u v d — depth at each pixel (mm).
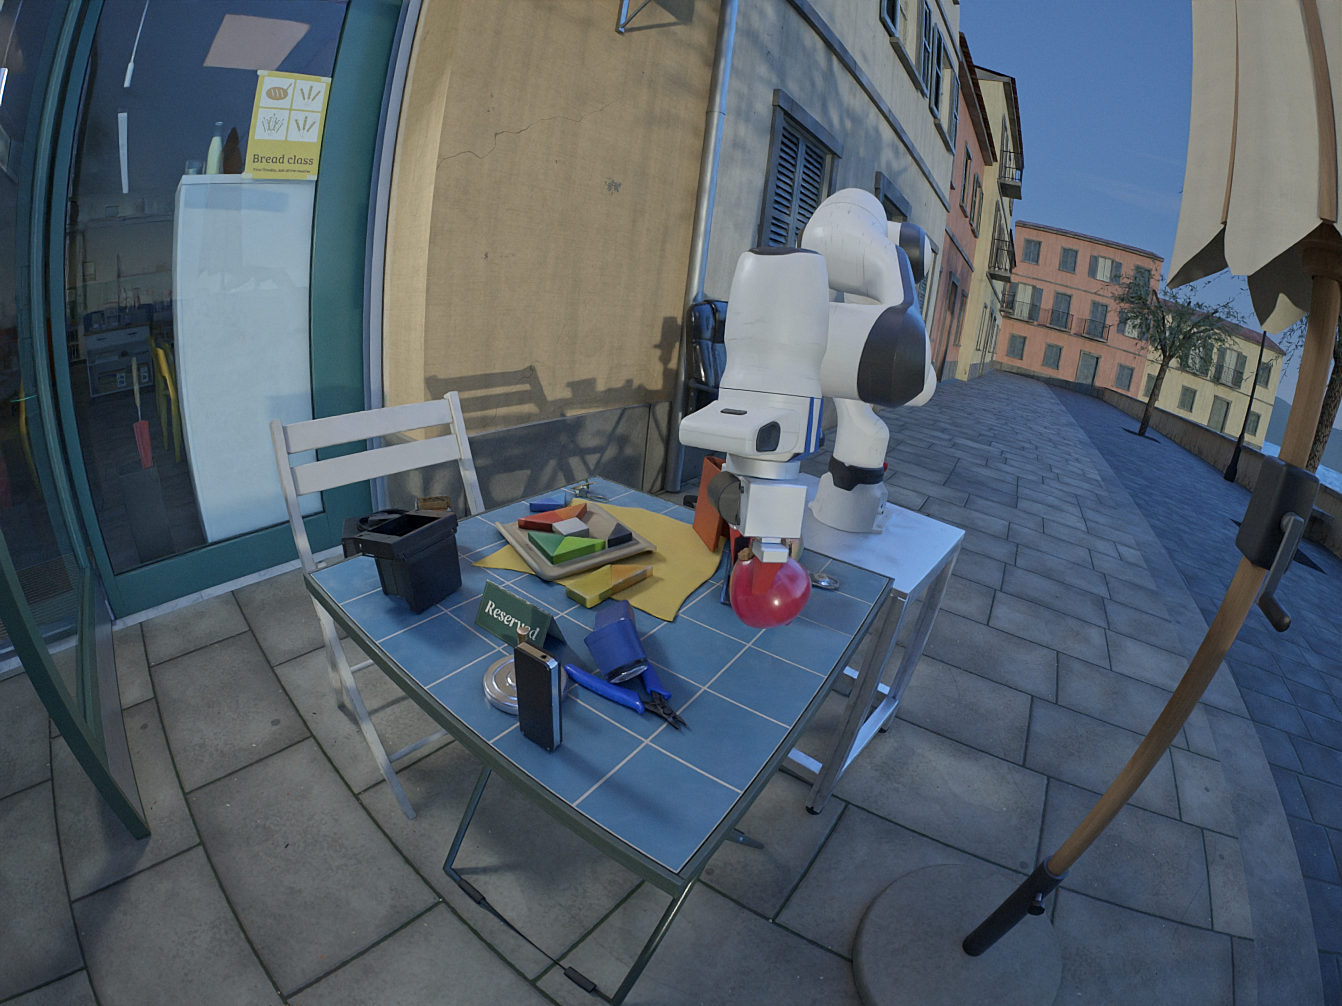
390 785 958
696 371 2489
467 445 1218
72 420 985
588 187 1973
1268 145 223
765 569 437
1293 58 157
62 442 2626
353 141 1489
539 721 412
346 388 1862
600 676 524
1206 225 362
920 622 1272
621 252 2260
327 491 1917
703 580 725
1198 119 335
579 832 363
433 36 1319
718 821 372
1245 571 390
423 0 1315
